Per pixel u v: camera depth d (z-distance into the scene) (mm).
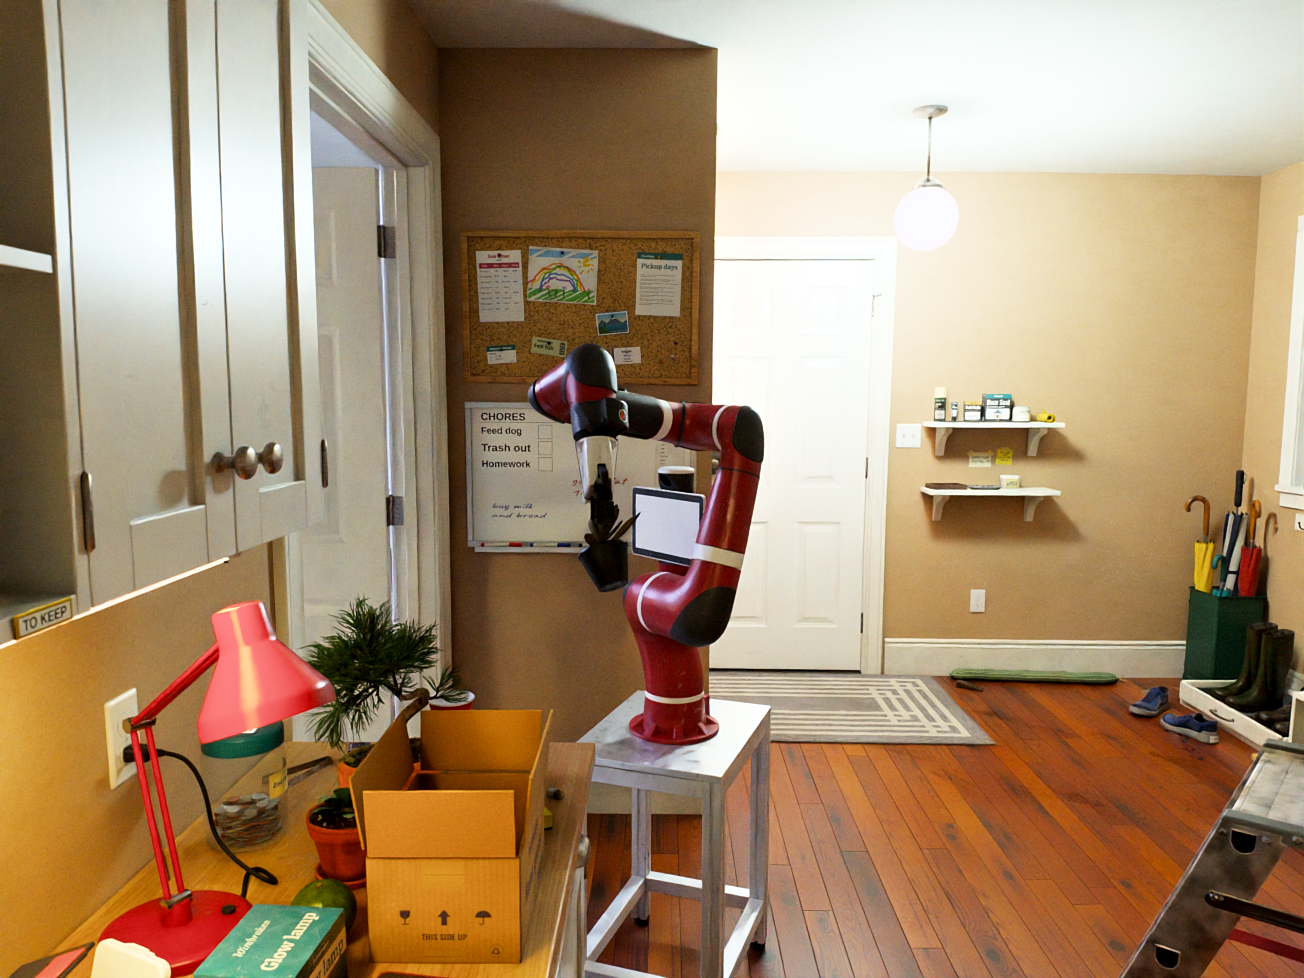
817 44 2816
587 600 3054
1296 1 2455
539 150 2890
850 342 4508
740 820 3079
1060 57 2897
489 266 2918
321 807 1209
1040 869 2777
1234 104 3324
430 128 2692
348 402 2748
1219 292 4474
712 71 2861
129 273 710
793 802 3218
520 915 1046
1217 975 2251
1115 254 4456
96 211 653
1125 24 2621
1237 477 4444
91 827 1139
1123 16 2565
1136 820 3098
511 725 1264
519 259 2915
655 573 2027
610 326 2938
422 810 1016
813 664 4695
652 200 2906
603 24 2672
